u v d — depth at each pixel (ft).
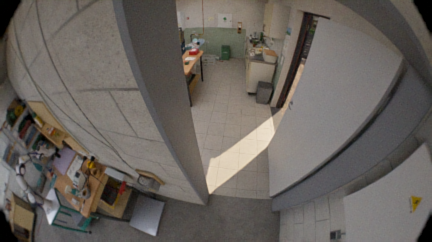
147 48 0.669
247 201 5.367
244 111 9.174
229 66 13.922
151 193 5.486
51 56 0.545
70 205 3.996
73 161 3.356
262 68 8.455
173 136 1.282
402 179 0.491
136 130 1.222
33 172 3.473
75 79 0.775
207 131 8.022
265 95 9.039
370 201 0.987
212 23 12.633
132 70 0.661
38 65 0.590
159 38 0.760
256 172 6.302
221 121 8.554
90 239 3.156
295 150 3.937
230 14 11.205
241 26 12.414
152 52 0.730
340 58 1.900
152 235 4.162
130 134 1.317
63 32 0.409
